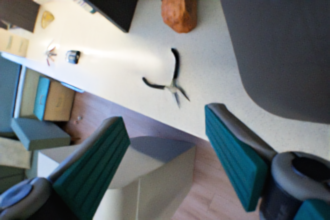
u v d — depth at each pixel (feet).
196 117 0.826
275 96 0.349
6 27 3.271
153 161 1.922
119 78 1.142
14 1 1.875
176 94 0.893
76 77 1.459
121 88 1.126
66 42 1.610
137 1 1.080
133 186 1.298
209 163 3.483
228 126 0.191
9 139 4.973
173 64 0.911
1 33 1.975
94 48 1.328
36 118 6.148
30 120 5.709
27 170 5.712
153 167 1.697
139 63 1.047
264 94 0.411
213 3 0.799
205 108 0.284
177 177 2.391
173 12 0.682
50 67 1.792
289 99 0.298
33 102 6.028
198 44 0.835
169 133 4.045
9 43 2.095
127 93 1.093
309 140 0.578
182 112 0.869
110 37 1.221
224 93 0.757
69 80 1.528
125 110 4.894
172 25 0.782
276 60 0.203
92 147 0.193
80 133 6.170
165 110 0.926
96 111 5.667
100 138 0.215
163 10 0.713
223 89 0.760
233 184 0.176
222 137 0.197
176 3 0.656
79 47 1.461
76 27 1.517
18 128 4.871
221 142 0.204
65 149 2.023
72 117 6.542
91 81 1.325
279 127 0.634
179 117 0.877
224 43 0.764
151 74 0.991
